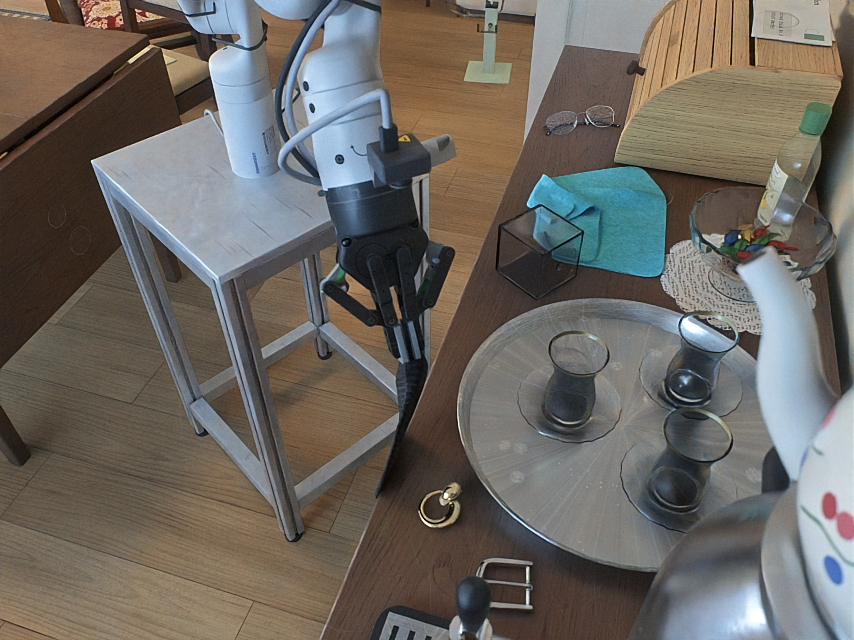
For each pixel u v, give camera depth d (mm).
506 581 662
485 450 770
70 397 1944
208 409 1734
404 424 703
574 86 1366
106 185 1311
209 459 1797
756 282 266
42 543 1638
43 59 1696
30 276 1545
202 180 1257
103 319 2158
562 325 904
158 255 2204
